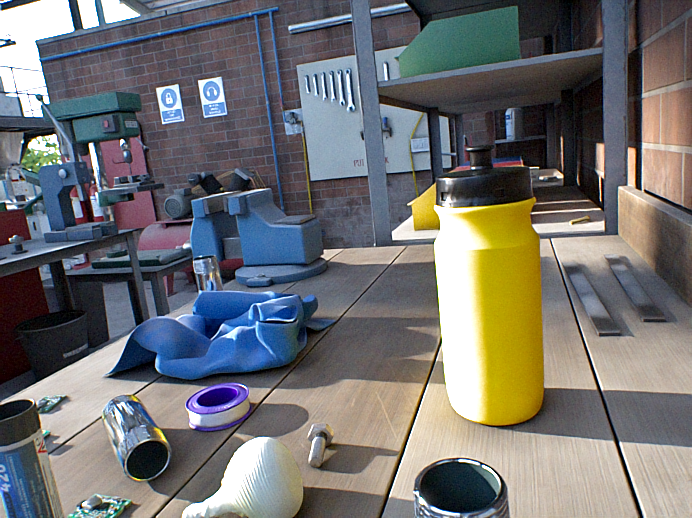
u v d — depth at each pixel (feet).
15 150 35.891
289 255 2.925
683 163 2.285
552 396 1.336
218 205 3.050
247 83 14.486
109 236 7.346
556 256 2.791
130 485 1.160
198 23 14.512
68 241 7.242
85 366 1.934
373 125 3.515
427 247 3.393
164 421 1.439
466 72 3.273
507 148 12.826
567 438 1.150
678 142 2.342
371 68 3.431
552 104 8.455
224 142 15.122
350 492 1.051
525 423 1.227
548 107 8.483
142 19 14.948
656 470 1.013
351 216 14.469
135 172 16.163
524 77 3.885
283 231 2.901
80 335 7.310
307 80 13.815
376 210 3.647
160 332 1.709
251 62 14.308
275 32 13.910
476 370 1.190
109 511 1.066
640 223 2.532
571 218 3.849
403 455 1.159
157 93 15.401
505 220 1.119
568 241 3.098
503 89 4.748
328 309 2.295
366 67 3.439
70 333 7.148
